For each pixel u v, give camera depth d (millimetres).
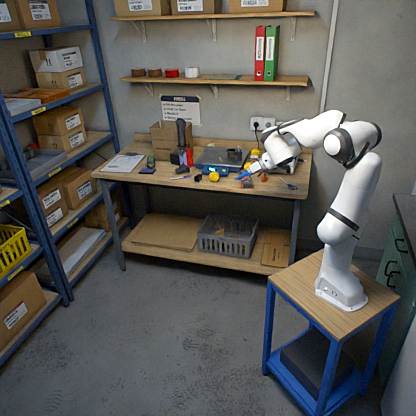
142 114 2617
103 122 2752
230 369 1947
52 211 2271
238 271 2656
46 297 2306
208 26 2165
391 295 1417
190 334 2163
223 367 1959
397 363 1521
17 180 1868
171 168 2250
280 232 2690
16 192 1875
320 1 1934
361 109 2166
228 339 2121
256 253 2497
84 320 2289
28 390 1879
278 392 1823
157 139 2286
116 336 2169
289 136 2386
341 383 1701
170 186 2153
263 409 1749
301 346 1775
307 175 2092
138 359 2022
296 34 2052
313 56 2087
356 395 1795
